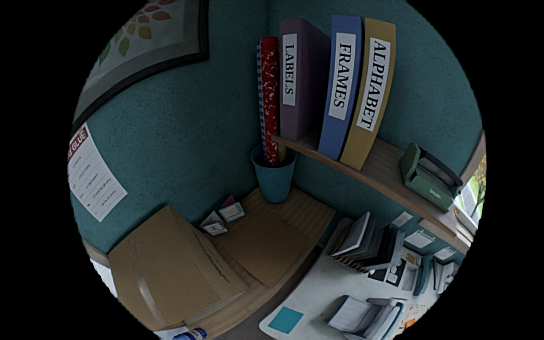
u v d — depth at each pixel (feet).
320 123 1.283
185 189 1.372
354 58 0.407
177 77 0.754
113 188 0.506
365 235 1.195
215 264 1.026
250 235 1.829
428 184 0.455
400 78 0.623
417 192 0.541
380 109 0.476
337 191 2.009
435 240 0.710
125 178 0.641
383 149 0.972
